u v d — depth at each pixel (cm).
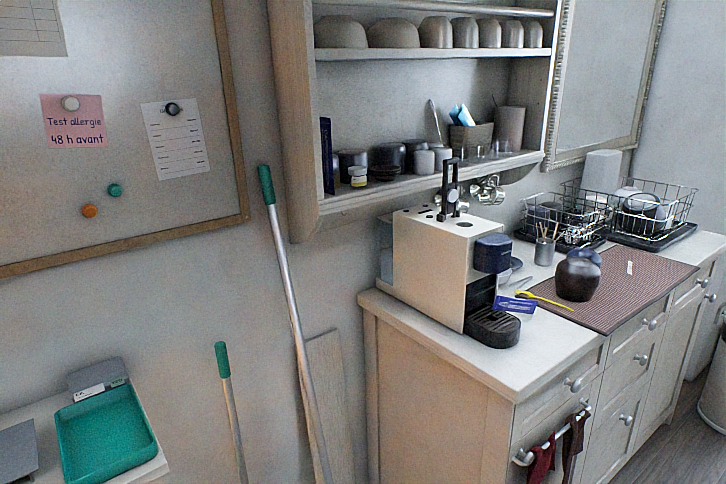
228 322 109.2
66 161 78.9
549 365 98.8
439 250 108.7
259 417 123.7
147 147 86.1
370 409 148.3
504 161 133.1
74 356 90.0
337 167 105.8
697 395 216.4
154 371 101.2
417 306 121.2
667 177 210.5
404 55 100.3
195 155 92.0
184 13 83.5
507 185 163.9
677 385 186.0
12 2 68.8
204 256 100.7
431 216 114.2
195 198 94.5
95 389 85.6
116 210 86.0
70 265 84.9
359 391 146.3
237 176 98.2
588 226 160.6
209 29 86.9
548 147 169.1
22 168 75.4
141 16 79.5
